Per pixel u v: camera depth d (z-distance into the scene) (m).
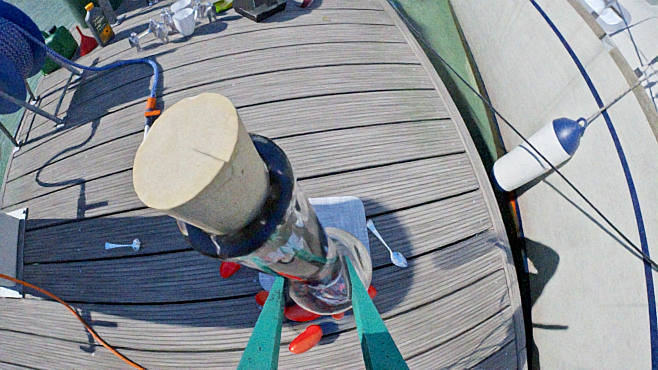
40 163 0.529
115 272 0.477
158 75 0.695
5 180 0.463
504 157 0.878
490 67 1.206
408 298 0.552
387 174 0.662
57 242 0.458
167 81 0.703
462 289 0.572
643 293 0.271
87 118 0.621
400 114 0.741
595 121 0.482
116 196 0.549
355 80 0.770
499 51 1.022
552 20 0.555
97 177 0.560
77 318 0.395
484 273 0.590
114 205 0.540
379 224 0.611
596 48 0.401
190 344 0.452
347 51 0.820
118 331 0.420
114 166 0.579
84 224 0.501
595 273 0.480
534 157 0.704
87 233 0.495
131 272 0.488
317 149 0.665
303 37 0.827
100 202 0.534
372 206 0.626
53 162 0.546
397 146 0.697
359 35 0.866
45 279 0.403
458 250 0.608
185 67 0.730
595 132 0.490
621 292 0.351
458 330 0.528
